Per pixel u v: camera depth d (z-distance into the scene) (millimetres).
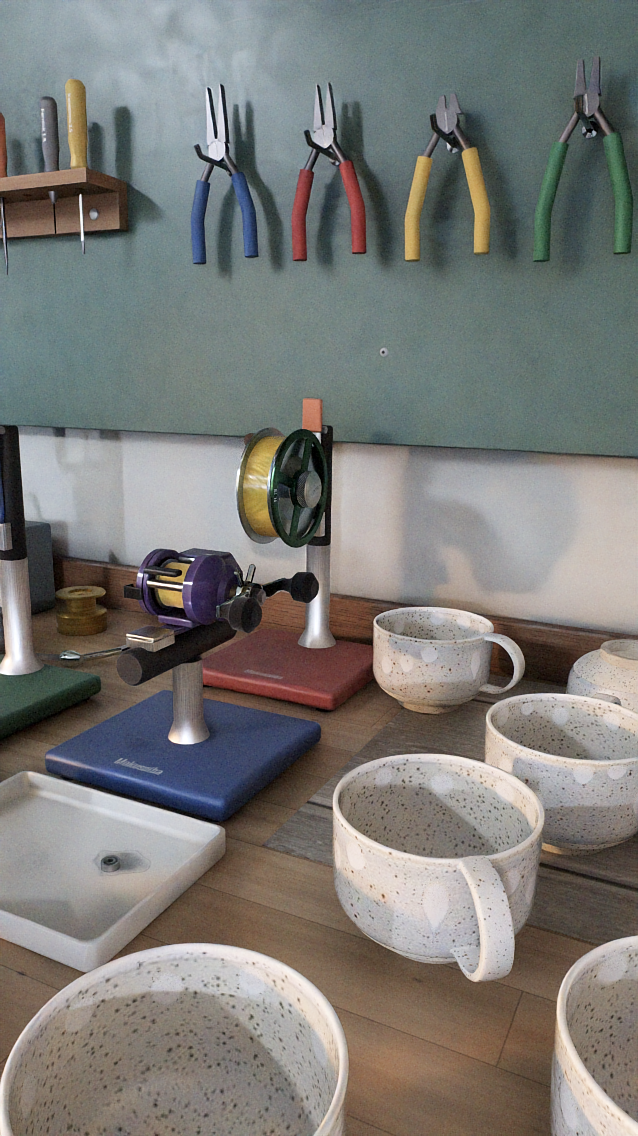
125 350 835
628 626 699
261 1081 277
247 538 851
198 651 533
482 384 684
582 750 507
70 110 753
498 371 676
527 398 670
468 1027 331
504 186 644
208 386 801
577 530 702
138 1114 272
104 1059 270
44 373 888
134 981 271
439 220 672
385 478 769
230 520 855
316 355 744
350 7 668
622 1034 288
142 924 382
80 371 866
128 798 507
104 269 826
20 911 391
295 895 414
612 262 622
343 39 675
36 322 879
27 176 773
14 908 393
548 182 605
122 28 762
